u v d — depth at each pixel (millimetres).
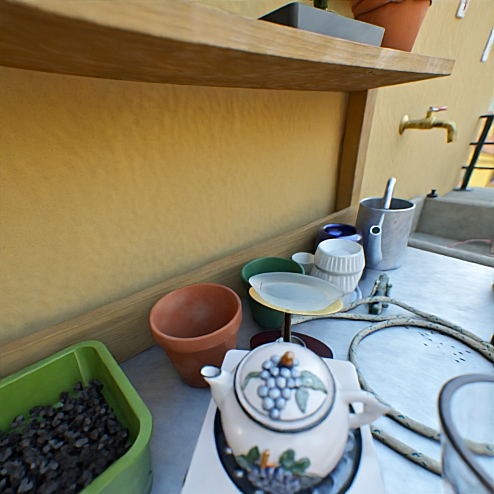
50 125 298
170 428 289
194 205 444
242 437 170
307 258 545
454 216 1032
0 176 287
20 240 313
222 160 451
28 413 270
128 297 357
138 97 342
